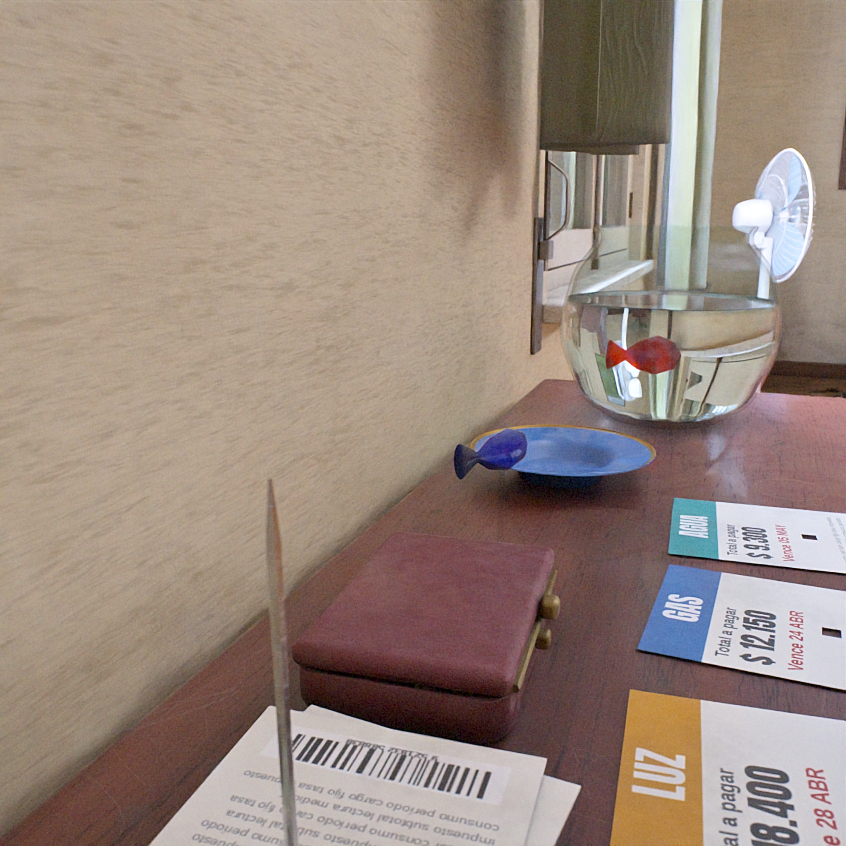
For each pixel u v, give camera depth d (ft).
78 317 1.046
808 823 0.860
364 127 1.801
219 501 1.387
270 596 0.606
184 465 1.287
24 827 0.865
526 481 2.039
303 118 1.546
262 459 1.510
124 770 0.962
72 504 1.063
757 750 0.985
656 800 0.902
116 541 1.150
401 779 0.859
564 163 7.690
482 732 0.993
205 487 1.345
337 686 1.036
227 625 1.441
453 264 2.460
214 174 1.296
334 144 1.674
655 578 1.481
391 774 0.867
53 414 1.020
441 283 2.372
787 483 2.008
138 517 1.191
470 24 2.429
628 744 1.002
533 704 1.096
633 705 1.084
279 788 0.845
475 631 1.073
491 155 2.746
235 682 1.152
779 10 15.460
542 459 2.175
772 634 1.266
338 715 0.980
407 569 1.266
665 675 1.163
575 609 1.366
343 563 1.556
